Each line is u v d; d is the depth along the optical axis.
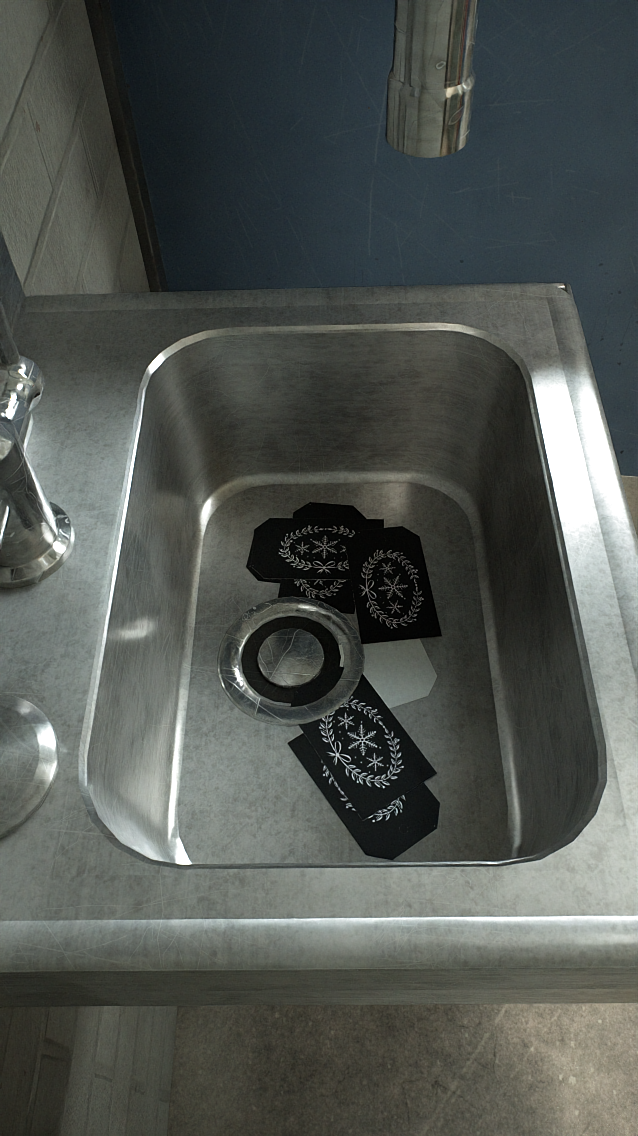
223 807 0.482
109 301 0.542
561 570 0.424
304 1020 1.076
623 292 0.971
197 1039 1.068
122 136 0.853
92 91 0.771
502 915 0.329
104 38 0.779
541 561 0.455
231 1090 1.036
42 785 0.358
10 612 0.414
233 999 0.389
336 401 0.567
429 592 0.558
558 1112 1.014
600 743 0.370
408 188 0.904
